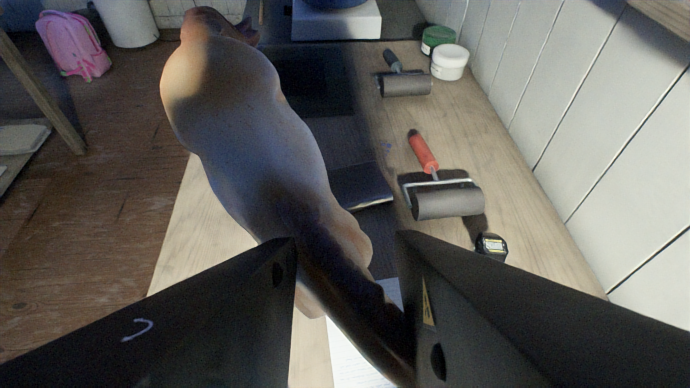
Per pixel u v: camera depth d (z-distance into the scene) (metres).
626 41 0.430
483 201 0.529
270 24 1.160
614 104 0.453
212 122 0.134
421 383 0.082
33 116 2.170
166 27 2.984
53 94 2.328
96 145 2.002
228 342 0.051
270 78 0.141
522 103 0.659
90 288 1.430
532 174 0.632
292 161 0.141
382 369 0.099
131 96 2.325
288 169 0.138
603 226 0.483
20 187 1.785
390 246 0.527
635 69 0.420
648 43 0.402
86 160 1.921
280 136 0.141
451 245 0.084
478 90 0.809
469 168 0.640
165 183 1.817
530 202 0.588
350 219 0.149
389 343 0.096
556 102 0.564
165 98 0.145
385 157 0.656
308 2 1.044
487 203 0.585
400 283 0.109
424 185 0.571
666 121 0.386
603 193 0.480
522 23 0.644
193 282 0.063
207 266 0.501
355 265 0.113
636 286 0.437
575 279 0.495
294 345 0.431
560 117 0.557
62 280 1.452
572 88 0.527
